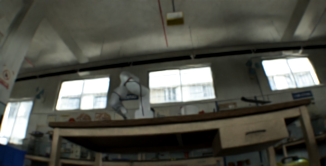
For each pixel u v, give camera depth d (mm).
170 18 2028
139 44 4428
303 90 3795
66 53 3991
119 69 4778
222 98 3968
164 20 3823
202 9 3597
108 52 4611
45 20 3089
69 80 4886
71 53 4007
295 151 3148
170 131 1076
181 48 4626
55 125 1137
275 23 3892
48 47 4243
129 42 4347
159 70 4662
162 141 1528
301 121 998
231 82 4182
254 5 3477
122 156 3616
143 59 3520
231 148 1008
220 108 3520
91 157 3306
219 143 1048
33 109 4481
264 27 4018
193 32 4159
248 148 1099
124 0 3325
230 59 4509
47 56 4543
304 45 3212
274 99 3811
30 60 4616
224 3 3462
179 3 3459
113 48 4494
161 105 4071
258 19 3809
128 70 4723
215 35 4258
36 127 4109
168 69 4644
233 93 4035
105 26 3855
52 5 3196
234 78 4224
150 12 3621
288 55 4350
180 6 3522
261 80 4099
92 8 3407
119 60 3666
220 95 4054
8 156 1426
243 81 4152
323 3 3229
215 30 4116
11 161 1449
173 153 3539
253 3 3434
